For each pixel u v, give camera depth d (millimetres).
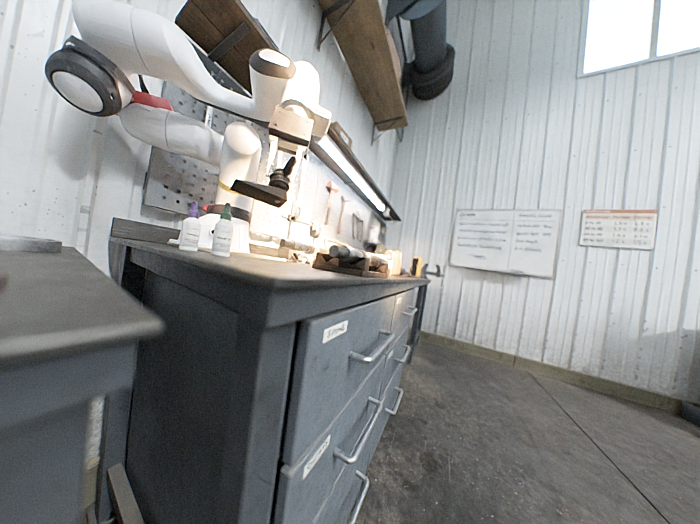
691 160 1585
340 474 427
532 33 2217
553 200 2056
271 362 213
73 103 370
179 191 667
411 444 966
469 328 2379
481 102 2471
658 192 1672
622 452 1052
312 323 246
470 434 1076
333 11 1151
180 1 607
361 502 468
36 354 83
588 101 1950
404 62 2763
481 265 2344
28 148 418
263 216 965
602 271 1829
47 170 444
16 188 412
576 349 1882
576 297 1912
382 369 654
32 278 169
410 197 2877
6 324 91
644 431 1257
